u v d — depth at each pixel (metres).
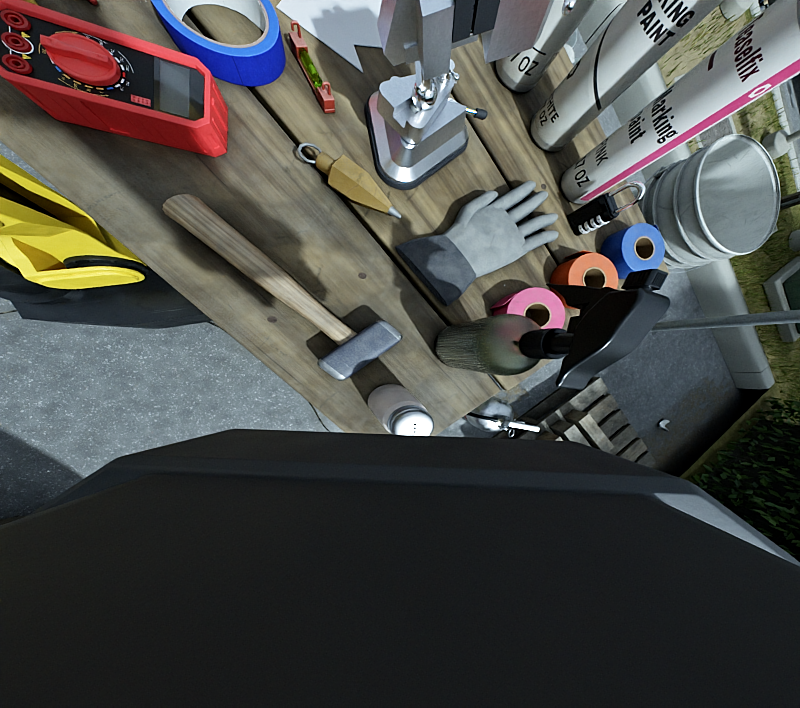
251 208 0.233
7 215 0.364
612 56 0.221
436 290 0.279
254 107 0.226
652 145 0.245
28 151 0.188
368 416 0.285
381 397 0.240
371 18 0.246
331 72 0.242
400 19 0.152
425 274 0.272
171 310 0.736
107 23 0.194
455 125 0.254
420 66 0.186
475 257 0.279
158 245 0.215
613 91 0.245
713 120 0.216
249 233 0.234
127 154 0.204
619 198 0.367
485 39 0.162
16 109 0.184
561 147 0.317
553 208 0.334
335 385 0.271
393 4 0.146
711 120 0.216
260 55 0.206
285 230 0.243
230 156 0.225
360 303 0.271
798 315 0.514
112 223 0.205
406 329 0.289
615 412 1.407
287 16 0.227
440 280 0.276
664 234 0.489
